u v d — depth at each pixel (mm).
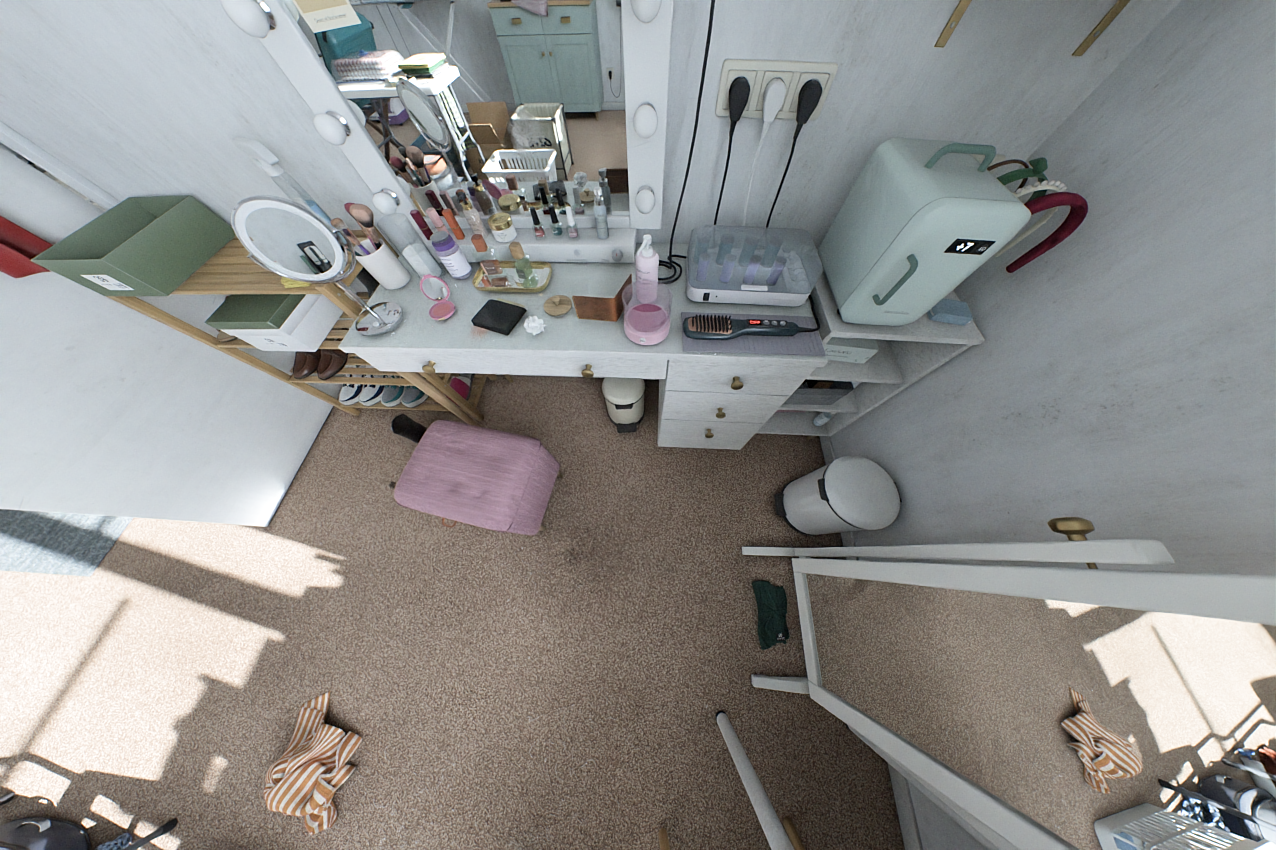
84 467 751
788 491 1161
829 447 1271
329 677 956
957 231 439
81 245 650
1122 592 315
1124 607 313
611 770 856
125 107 568
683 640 1010
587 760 867
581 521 1196
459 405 1250
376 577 1099
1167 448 410
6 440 646
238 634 1008
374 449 1341
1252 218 348
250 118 586
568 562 1127
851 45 470
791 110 546
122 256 612
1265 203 339
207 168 674
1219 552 364
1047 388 554
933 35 452
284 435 1232
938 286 533
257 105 566
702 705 927
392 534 1171
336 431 1385
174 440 916
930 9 429
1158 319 421
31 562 1107
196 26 469
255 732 887
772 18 450
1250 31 347
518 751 876
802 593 881
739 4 440
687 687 949
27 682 934
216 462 1018
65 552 1126
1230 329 362
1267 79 337
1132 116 446
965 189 435
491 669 972
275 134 612
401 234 831
